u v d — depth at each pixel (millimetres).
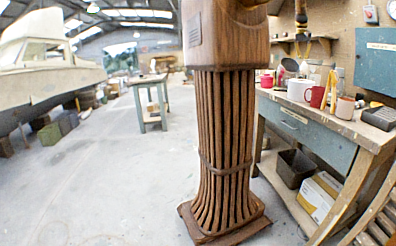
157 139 2376
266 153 1539
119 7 8051
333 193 693
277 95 903
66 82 3093
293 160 1266
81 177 1456
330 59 965
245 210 806
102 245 757
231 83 569
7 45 1373
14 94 1510
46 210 888
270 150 1583
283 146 1627
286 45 1435
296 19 658
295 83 749
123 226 957
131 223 996
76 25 9658
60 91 2901
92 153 1973
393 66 403
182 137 2411
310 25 1079
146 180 1503
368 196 596
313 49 1124
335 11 777
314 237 567
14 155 1625
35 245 500
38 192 1062
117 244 795
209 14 424
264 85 1109
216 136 610
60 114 4179
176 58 17262
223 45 447
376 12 448
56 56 5977
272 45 1744
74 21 8810
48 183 1243
